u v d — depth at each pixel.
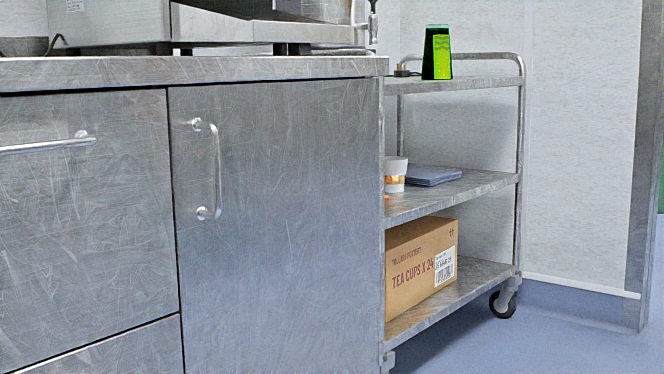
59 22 1.361
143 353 0.981
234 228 1.101
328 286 1.320
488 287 2.095
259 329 1.175
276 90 1.145
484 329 2.219
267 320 1.189
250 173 1.117
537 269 2.334
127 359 0.959
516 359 1.986
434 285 1.986
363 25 1.750
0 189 0.788
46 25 1.444
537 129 2.255
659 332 2.154
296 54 1.152
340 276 1.348
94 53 1.521
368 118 1.367
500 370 1.917
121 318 0.944
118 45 1.300
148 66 0.906
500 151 2.354
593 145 2.144
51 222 0.844
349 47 1.762
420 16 2.470
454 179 2.098
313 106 1.227
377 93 1.383
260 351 1.183
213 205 1.060
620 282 2.156
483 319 2.306
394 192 1.896
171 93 0.972
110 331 0.931
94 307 0.907
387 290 1.757
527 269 2.358
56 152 0.840
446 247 2.028
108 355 0.933
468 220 2.478
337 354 1.369
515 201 2.220
